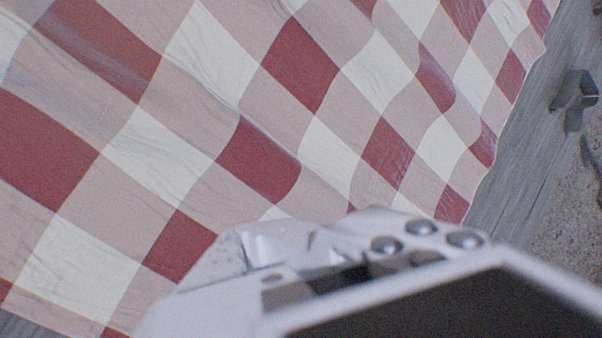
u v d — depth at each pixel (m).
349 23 0.242
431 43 0.306
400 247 0.073
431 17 0.303
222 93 0.220
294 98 0.247
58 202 0.187
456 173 0.343
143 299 0.213
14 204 0.177
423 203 0.325
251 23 0.226
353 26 0.244
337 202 0.260
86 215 0.194
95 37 0.184
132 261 0.208
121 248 0.204
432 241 0.074
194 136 0.201
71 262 0.193
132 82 0.185
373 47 0.257
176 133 0.196
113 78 0.178
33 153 0.179
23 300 0.183
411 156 0.311
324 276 0.082
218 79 0.220
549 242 2.014
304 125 0.254
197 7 0.209
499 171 0.379
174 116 0.194
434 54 0.309
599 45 0.455
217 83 0.219
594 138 2.137
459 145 0.336
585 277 2.302
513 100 0.374
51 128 0.181
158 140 0.194
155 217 0.211
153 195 0.209
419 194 0.321
